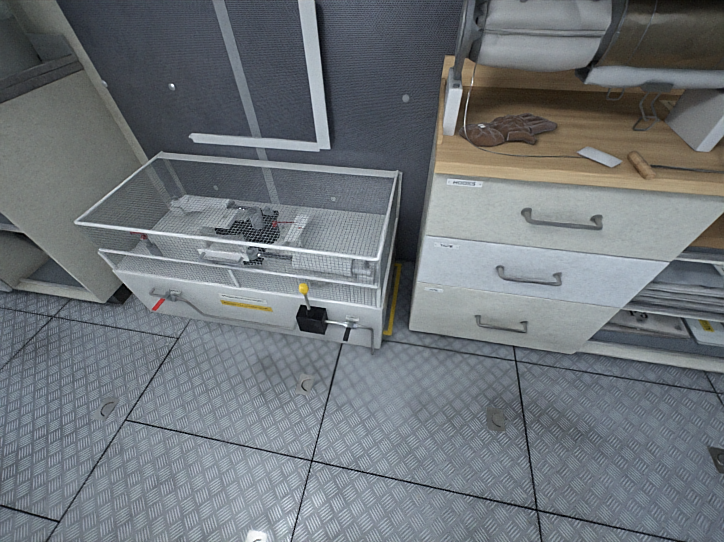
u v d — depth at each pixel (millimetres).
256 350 1325
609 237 780
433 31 917
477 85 986
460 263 943
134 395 1208
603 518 934
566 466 1023
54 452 1082
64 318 1458
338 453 1062
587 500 963
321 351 1315
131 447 1088
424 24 909
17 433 1126
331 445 1079
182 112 1261
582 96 918
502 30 615
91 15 1057
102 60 1164
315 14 899
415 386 1209
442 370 1249
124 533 934
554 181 673
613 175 642
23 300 1530
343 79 1059
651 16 566
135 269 1225
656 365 1244
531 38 615
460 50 631
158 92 1217
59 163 1161
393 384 1216
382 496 981
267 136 1270
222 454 1068
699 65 606
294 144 1230
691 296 998
